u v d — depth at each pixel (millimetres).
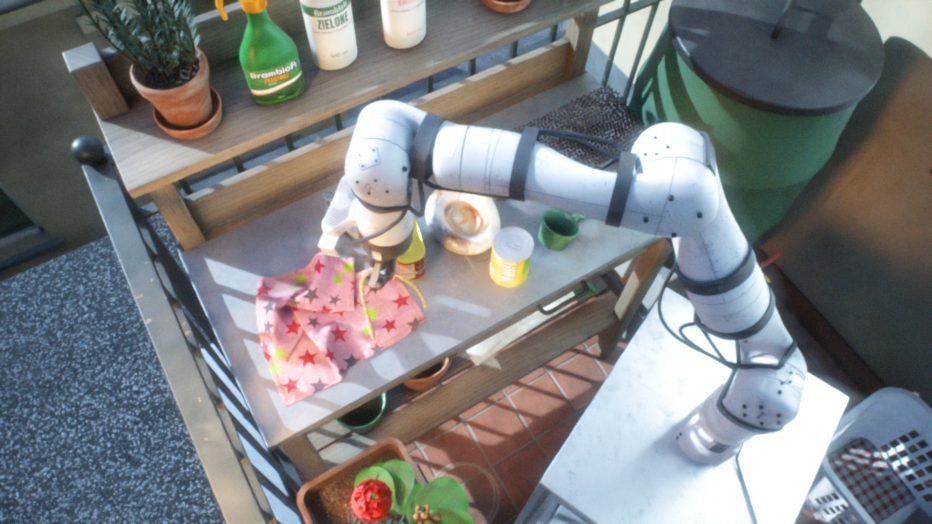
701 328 870
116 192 1118
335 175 1426
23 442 1910
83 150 1105
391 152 702
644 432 1210
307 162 1349
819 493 1878
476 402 1799
